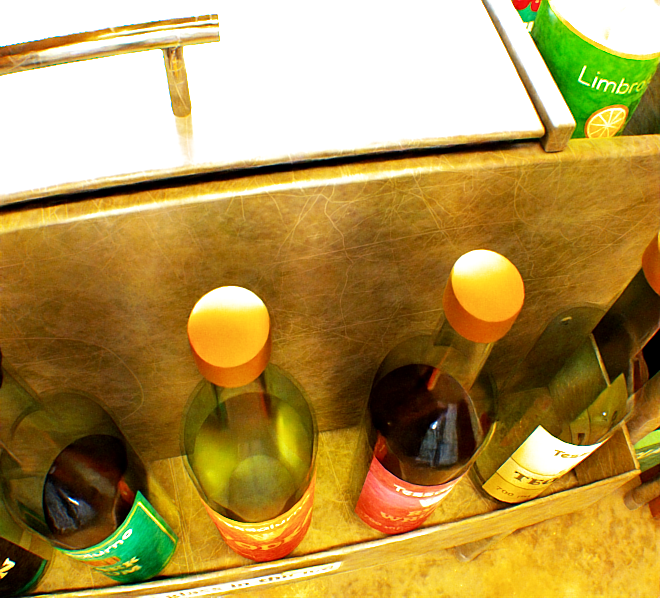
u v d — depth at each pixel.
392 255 0.313
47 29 0.271
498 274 0.246
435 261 0.327
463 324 0.243
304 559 0.369
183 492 0.471
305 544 0.462
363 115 0.258
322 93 0.262
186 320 0.320
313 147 0.246
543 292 0.388
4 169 0.228
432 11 0.299
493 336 0.245
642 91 0.298
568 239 0.340
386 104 0.262
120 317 0.303
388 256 0.313
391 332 0.385
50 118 0.243
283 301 0.326
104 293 0.283
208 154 0.239
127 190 0.244
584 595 0.931
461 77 0.276
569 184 0.295
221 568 0.446
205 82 0.259
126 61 0.263
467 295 0.239
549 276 0.372
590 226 0.333
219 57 0.268
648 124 0.351
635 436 0.455
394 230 0.296
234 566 0.448
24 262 0.250
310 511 0.410
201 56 0.268
